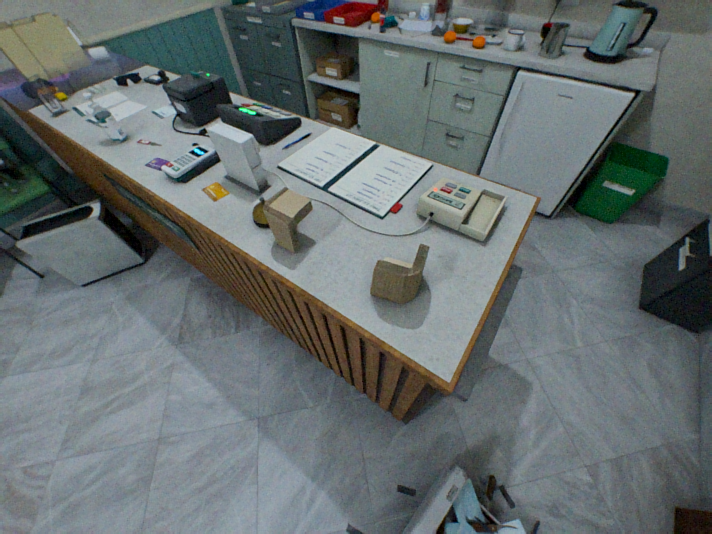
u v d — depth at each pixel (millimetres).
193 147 1030
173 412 1333
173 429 1290
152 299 1715
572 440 1207
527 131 1676
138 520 1101
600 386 1331
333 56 2362
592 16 1560
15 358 1519
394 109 2126
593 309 1568
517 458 1178
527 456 1180
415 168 887
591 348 1439
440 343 559
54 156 2018
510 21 1764
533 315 1561
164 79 1326
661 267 1537
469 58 1625
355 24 1899
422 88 1898
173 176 878
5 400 1390
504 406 1297
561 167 1700
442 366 532
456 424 1262
